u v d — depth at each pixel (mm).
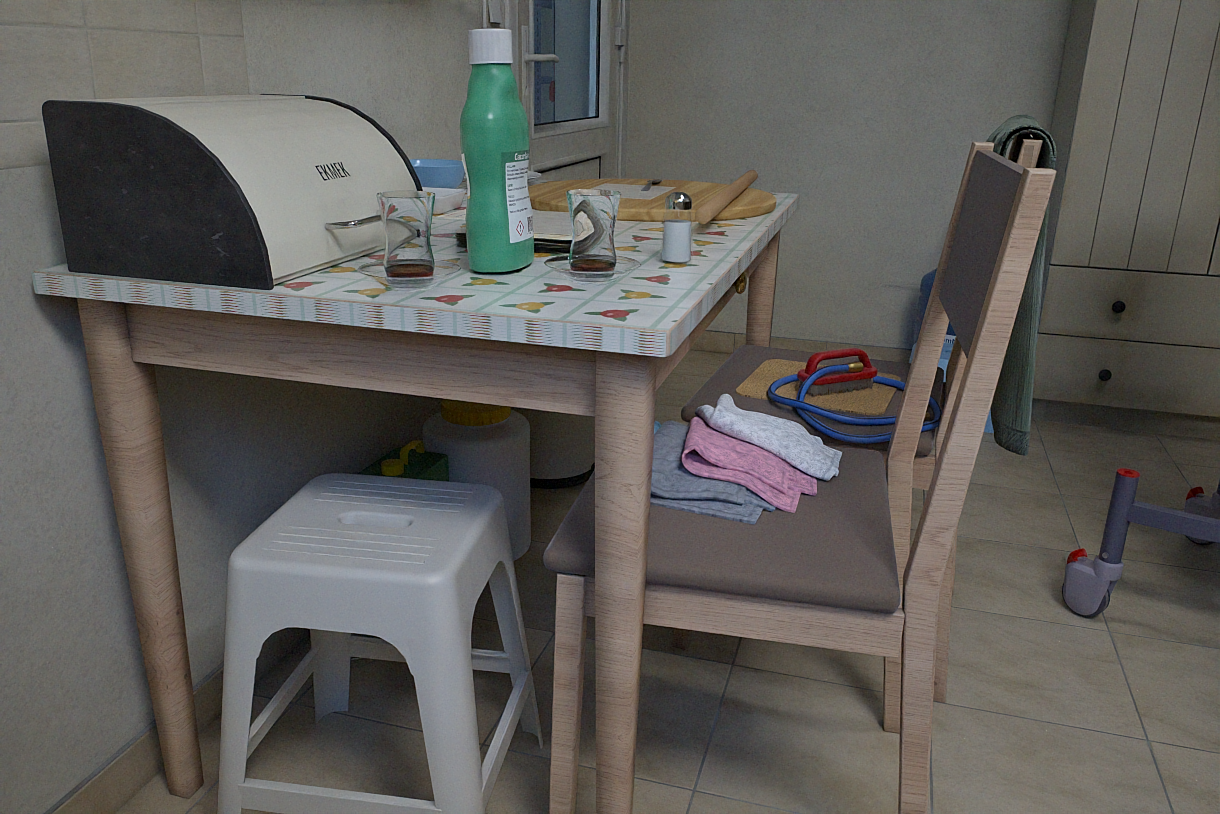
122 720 1339
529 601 1884
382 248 1255
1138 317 2732
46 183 1120
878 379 1712
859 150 3226
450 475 1932
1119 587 1986
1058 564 2074
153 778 1399
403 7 1848
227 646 1145
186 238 1031
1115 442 2779
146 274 1060
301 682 1421
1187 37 2492
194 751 1358
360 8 1706
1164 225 2641
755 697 1611
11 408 1109
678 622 1109
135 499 1200
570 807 1222
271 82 1492
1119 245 2688
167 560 1254
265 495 1599
